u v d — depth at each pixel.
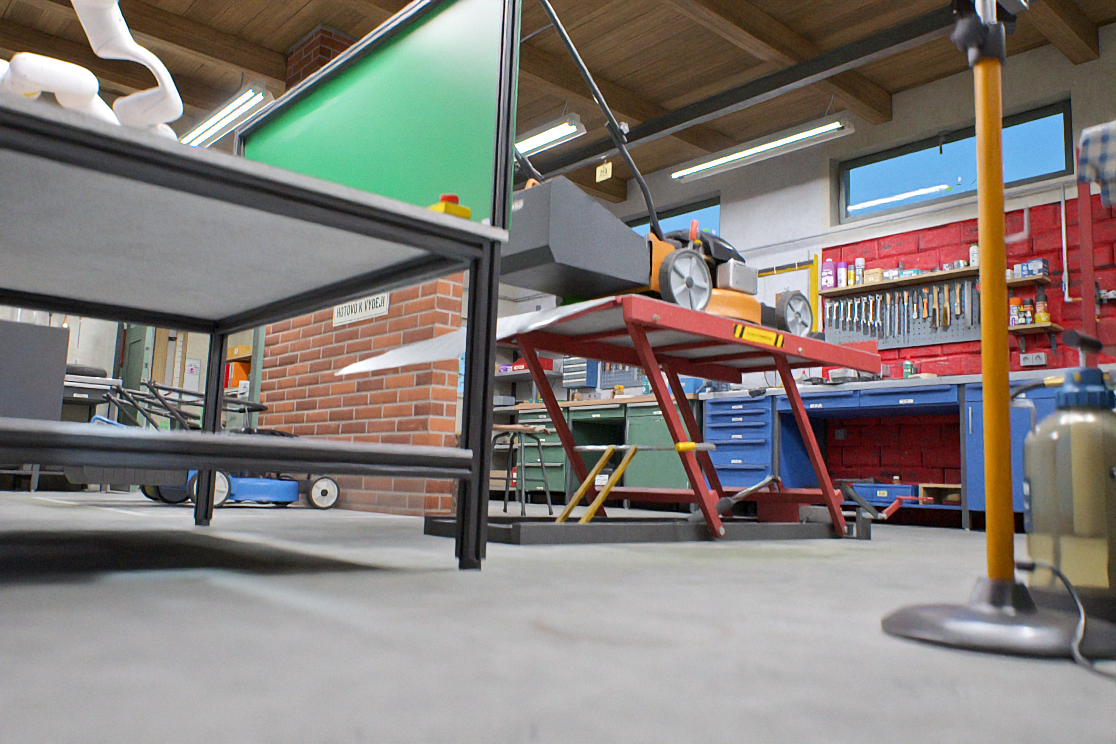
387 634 0.989
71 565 1.567
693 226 3.139
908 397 5.359
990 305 1.160
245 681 0.740
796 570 2.019
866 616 1.285
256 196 1.500
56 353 2.166
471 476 1.756
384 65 2.362
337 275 2.222
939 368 5.928
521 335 3.207
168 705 0.655
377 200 1.646
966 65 5.954
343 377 4.945
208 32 5.804
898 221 6.270
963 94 6.018
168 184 1.432
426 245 1.732
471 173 1.984
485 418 1.792
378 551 2.115
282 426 5.467
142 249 2.033
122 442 1.331
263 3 5.502
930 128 6.170
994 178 1.179
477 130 1.986
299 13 5.601
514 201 2.879
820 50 5.791
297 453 1.515
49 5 5.232
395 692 0.721
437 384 4.275
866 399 5.566
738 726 0.656
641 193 8.258
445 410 4.296
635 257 2.981
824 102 6.595
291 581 1.451
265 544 2.200
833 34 5.619
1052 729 0.681
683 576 1.780
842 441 6.406
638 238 2.998
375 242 1.899
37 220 1.826
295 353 5.443
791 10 5.356
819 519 3.675
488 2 2.013
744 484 6.190
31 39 5.906
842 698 0.759
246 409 4.458
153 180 1.404
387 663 0.833
